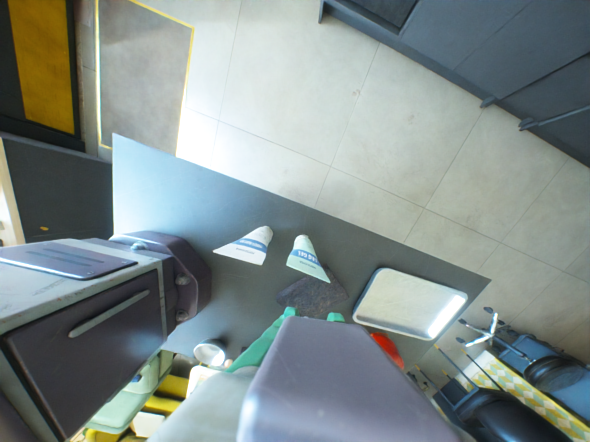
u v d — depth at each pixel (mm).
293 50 758
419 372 1556
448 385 1598
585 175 930
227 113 849
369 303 301
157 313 206
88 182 807
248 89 813
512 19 499
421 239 1081
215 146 904
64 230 778
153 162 226
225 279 290
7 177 560
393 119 851
